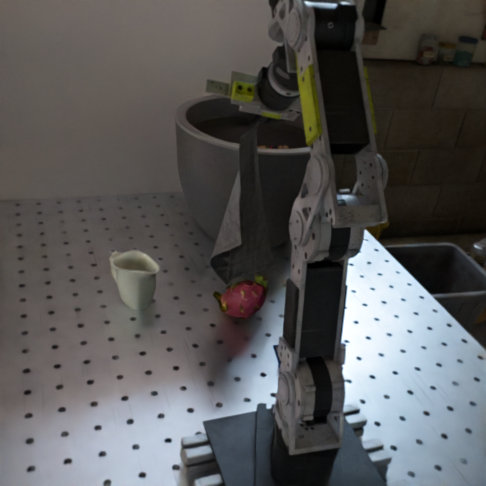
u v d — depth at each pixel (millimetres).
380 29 2497
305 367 770
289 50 749
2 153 1459
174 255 1395
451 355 1195
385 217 645
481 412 1067
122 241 1422
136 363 1071
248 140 947
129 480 864
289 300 760
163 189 1663
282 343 788
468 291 1893
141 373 1051
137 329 1152
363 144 667
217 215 1353
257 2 1473
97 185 1589
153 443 925
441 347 1213
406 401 1068
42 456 883
